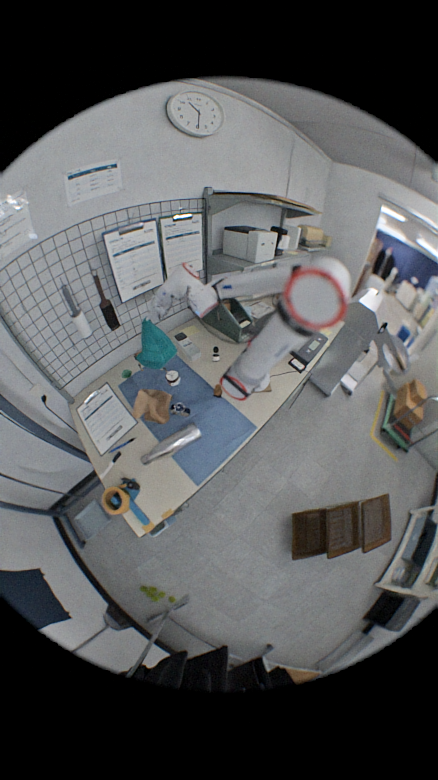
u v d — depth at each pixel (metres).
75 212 0.306
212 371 0.905
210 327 1.101
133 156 0.258
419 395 1.270
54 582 0.346
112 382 0.848
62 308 0.519
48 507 0.927
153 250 0.608
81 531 0.920
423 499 1.039
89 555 0.847
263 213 0.905
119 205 0.407
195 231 0.670
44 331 0.500
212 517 1.210
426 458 1.308
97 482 1.147
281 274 0.428
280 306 0.351
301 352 0.956
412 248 3.037
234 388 0.644
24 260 0.271
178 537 1.094
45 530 0.699
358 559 0.863
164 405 0.739
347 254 1.446
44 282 0.392
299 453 1.527
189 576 0.896
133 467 0.624
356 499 1.229
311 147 0.508
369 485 1.289
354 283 1.612
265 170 0.614
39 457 0.725
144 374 0.882
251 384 0.591
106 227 0.443
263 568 0.949
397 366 1.337
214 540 1.098
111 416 0.737
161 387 0.841
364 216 0.988
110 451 0.642
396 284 4.384
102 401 0.778
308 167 0.702
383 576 0.645
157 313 0.572
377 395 1.914
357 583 0.697
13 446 0.533
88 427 0.695
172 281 0.528
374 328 1.068
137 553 0.964
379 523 0.778
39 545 0.515
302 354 0.948
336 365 1.565
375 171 0.460
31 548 0.421
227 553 1.035
